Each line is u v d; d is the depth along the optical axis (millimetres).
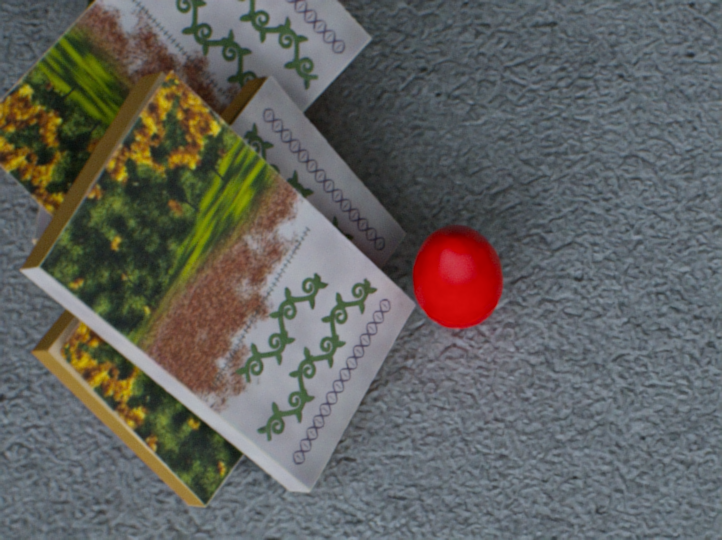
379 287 1035
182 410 995
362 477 1030
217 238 977
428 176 1101
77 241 933
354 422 1043
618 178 1098
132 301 951
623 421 1040
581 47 1133
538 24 1139
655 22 1138
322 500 1026
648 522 1018
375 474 1031
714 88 1120
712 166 1100
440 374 1053
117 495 1029
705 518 1018
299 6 1047
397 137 1111
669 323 1062
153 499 1028
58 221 939
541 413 1043
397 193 1097
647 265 1076
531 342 1059
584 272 1075
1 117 1009
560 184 1097
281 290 1000
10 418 1047
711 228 1085
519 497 1024
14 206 1098
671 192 1094
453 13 1143
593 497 1024
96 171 943
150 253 956
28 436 1043
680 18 1139
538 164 1103
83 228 935
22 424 1046
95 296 940
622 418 1041
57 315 1071
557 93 1121
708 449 1033
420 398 1048
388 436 1039
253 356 992
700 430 1038
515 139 1109
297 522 1021
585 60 1129
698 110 1115
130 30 1024
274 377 1000
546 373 1052
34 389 1054
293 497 1027
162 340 961
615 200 1093
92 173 945
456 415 1043
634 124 1112
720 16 1139
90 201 936
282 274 1000
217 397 980
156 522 1023
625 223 1087
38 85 1013
